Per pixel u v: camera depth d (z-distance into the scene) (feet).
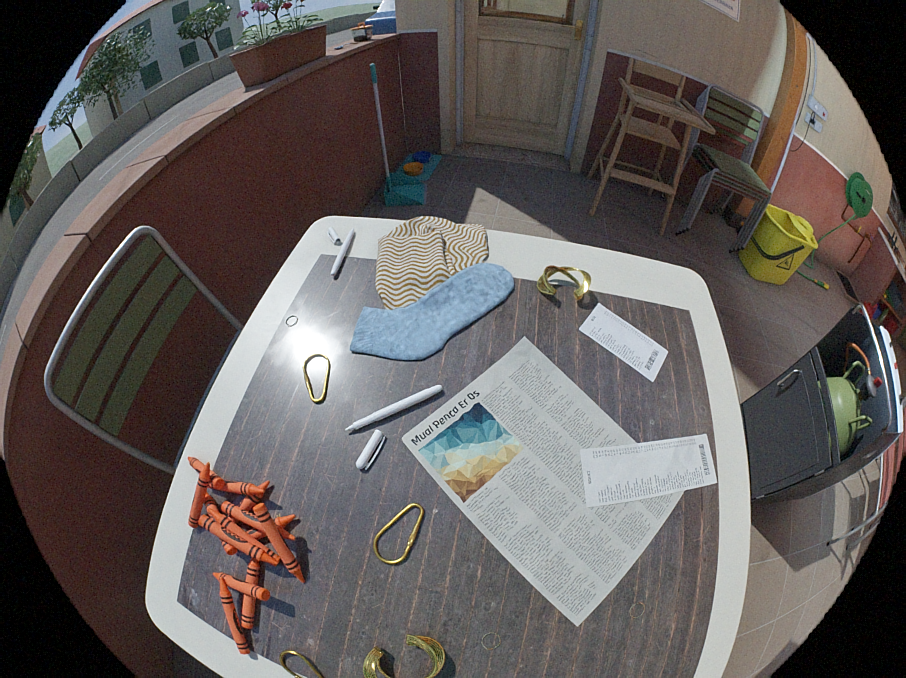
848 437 1.583
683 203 6.585
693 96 4.554
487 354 1.440
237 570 0.898
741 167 4.403
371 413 1.289
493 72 6.189
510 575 0.942
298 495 1.092
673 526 0.985
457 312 1.529
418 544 1.009
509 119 7.084
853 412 1.578
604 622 0.810
